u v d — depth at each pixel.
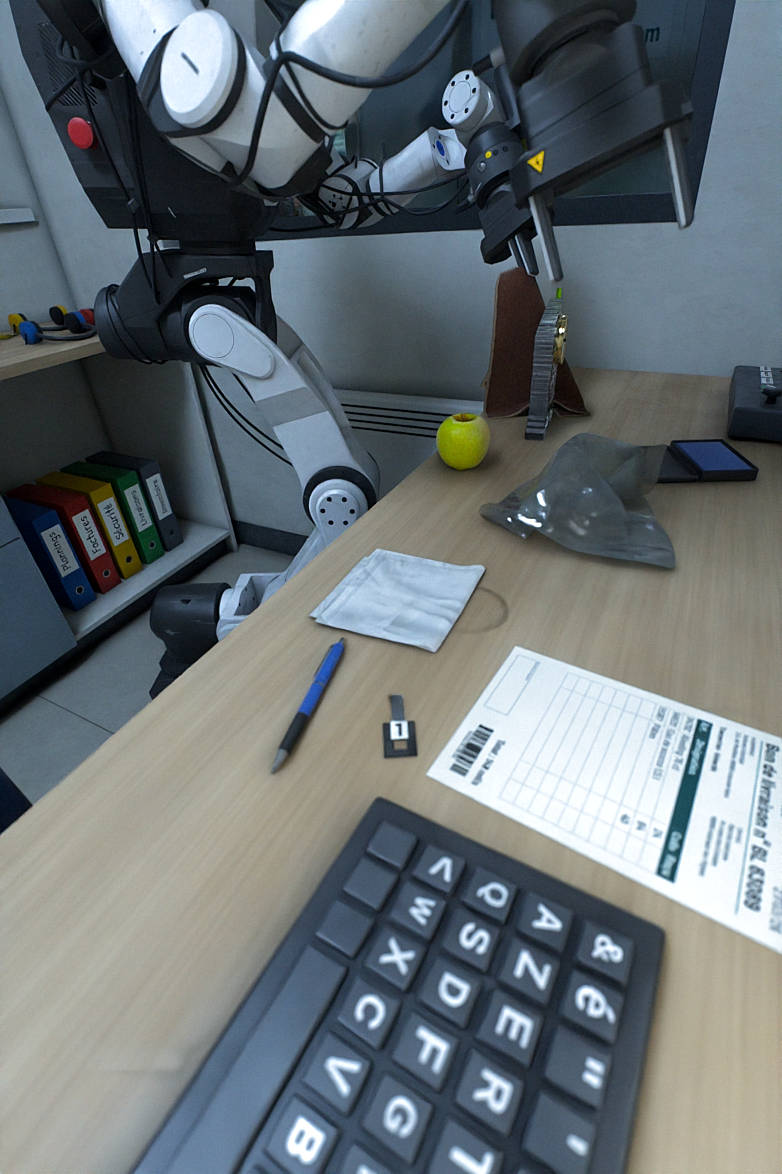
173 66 0.411
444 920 0.268
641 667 0.425
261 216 0.778
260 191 0.529
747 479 0.676
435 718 0.396
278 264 1.423
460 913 0.266
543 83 0.361
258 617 0.508
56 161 1.563
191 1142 0.203
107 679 1.538
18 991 0.266
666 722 0.379
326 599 0.522
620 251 1.069
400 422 1.428
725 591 0.498
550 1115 0.203
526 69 0.377
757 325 1.031
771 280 0.985
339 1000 0.243
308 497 1.028
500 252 0.853
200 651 1.259
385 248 1.275
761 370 0.896
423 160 0.858
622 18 0.354
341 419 1.045
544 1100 0.207
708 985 0.251
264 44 0.668
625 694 0.402
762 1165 0.201
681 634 0.453
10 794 0.447
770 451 0.751
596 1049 0.219
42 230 1.700
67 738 1.367
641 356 1.153
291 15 0.397
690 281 1.043
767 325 1.024
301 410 0.938
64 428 1.905
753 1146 0.206
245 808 0.345
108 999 0.261
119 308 0.844
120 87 0.642
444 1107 0.211
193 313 0.838
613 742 0.368
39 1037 0.250
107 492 1.648
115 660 1.604
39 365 1.261
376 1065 0.223
